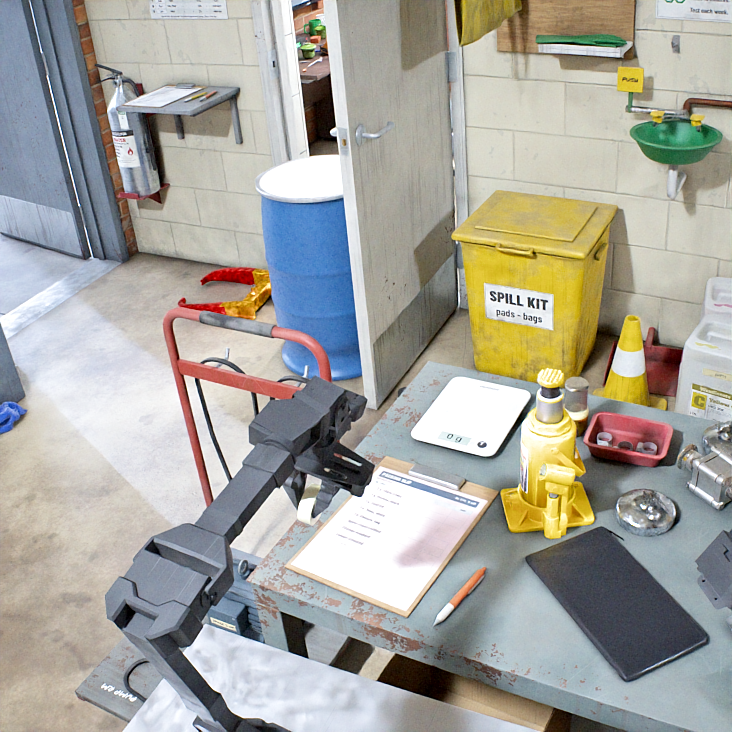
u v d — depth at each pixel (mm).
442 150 3370
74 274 4461
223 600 2133
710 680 1162
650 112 2925
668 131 2925
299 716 1233
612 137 3133
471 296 3224
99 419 3343
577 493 1499
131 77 4039
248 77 3736
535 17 3014
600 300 3363
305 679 1288
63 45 3945
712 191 3059
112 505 2908
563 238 2969
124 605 853
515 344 3251
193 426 2257
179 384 2182
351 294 3253
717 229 3123
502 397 1738
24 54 4038
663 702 1141
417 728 1202
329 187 3127
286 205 3090
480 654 1240
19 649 2399
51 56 3997
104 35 3981
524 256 3017
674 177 2877
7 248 4860
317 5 5646
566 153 3251
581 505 1473
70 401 3466
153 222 4473
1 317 4141
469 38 2707
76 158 4274
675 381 3246
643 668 1179
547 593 1326
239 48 3679
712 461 1453
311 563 1416
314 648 2176
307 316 3292
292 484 1160
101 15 3927
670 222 3197
